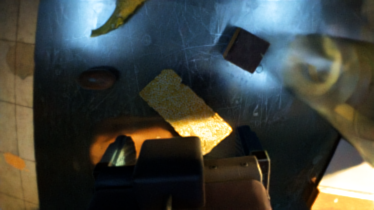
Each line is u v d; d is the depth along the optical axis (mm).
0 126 1158
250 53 232
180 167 117
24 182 1278
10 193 1310
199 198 117
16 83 1080
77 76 259
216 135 291
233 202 123
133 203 128
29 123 1152
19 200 1327
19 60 1043
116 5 231
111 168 158
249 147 177
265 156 164
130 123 288
